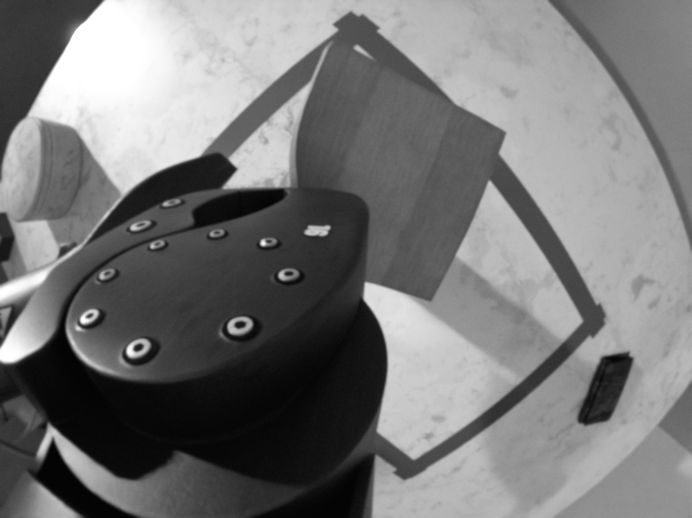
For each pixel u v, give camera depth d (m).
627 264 0.277
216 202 0.084
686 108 0.232
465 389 0.305
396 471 0.326
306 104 0.125
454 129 0.154
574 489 0.335
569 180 0.267
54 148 0.231
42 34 0.787
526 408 0.308
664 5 0.149
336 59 0.121
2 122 0.921
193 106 0.271
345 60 0.123
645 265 0.275
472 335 0.295
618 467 0.944
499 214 0.277
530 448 0.318
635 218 0.268
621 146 0.256
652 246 0.271
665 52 0.205
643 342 0.290
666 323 0.285
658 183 0.258
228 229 0.060
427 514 0.341
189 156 0.279
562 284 0.284
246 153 0.277
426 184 0.164
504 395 0.305
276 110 0.270
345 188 0.156
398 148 0.154
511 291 0.287
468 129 0.154
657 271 0.275
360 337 0.051
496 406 0.307
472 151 0.159
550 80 0.251
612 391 0.280
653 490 0.653
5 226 0.289
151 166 0.282
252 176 0.280
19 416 0.178
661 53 0.213
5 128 0.973
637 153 0.255
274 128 0.273
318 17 0.253
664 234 0.267
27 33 0.686
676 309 0.281
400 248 0.179
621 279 0.280
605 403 0.284
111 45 0.258
